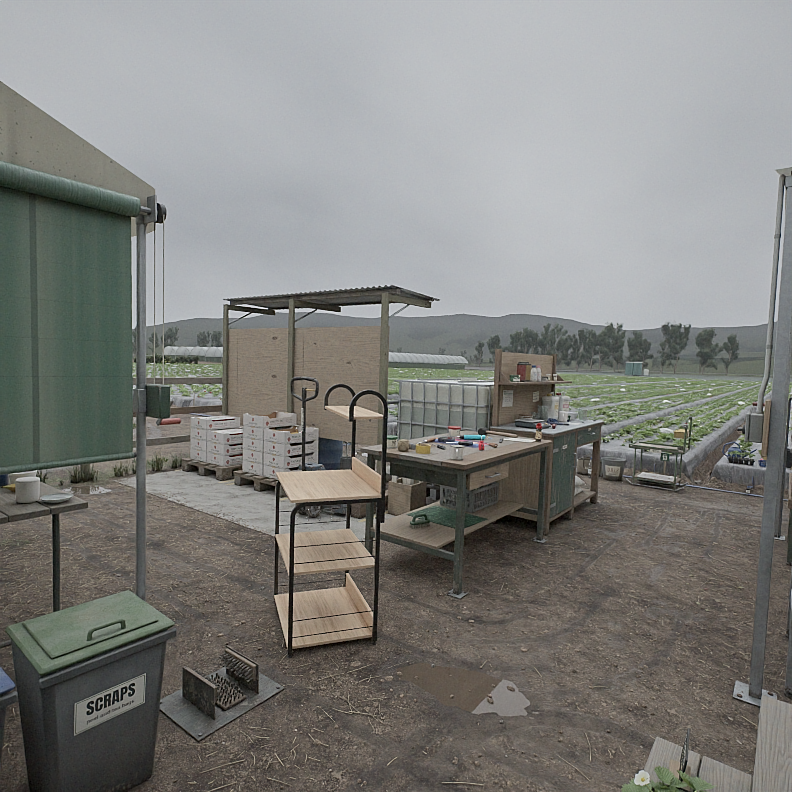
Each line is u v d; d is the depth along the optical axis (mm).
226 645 2500
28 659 1461
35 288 1867
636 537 4307
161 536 3976
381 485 2504
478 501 4241
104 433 2080
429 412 4919
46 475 5280
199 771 1734
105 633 1575
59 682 1445
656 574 3537
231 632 2619
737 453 6268
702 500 5614
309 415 5887
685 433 5896
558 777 1758
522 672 2352
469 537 4172
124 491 5244
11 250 1805
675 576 3510
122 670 1578
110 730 1575
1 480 2435
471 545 3988
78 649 1501
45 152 1861
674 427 10075
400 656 2452
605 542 4155
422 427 4942
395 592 3134
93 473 5666
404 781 1719
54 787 1480
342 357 5553
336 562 2546
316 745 1867
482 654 2490
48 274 1896
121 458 2128
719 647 2623
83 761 1525
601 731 1988
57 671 1438
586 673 2363
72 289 1962
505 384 4439
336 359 5607
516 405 4884
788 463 6046
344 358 5536
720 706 2157
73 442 1992
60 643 1514
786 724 1101
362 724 1984
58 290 1925
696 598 3181
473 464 3093
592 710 2108
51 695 1437
